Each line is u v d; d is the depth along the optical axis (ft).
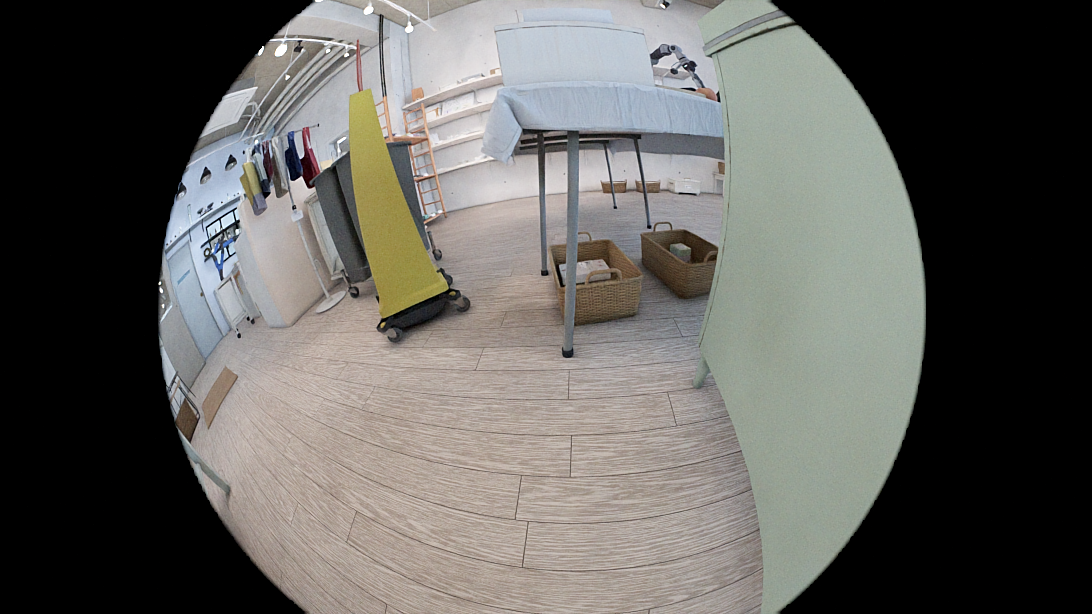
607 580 0.777
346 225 3.598
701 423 1.554
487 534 1.122
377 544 0.925
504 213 8.907
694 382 1.840
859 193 0.193
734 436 1.361
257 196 2.112
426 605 0.581
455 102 8.748
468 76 7.495
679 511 1.055
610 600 0.646
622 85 1.210
